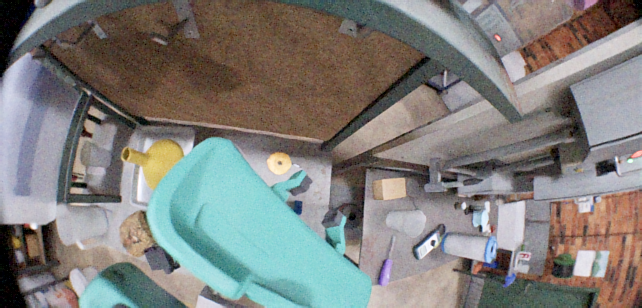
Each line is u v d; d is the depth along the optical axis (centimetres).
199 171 7.4
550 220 96.1
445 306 165.3
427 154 42.6
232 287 5.6
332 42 17.2
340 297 11.2
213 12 11.2
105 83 14.8
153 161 33.9
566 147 13.7
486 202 88.8
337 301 11.1
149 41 11.6
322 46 17.9
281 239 10.0
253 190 9.9
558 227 83.2
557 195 22.8
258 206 9.8
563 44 63.4
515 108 7.9
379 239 57.9
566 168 14.8
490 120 20.2
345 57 19.6
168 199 5.3
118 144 34.9
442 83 212.7
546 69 10.7
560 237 76.9
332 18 13.8
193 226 6.3
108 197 26.1
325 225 17.0
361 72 22.3
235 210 8.5
